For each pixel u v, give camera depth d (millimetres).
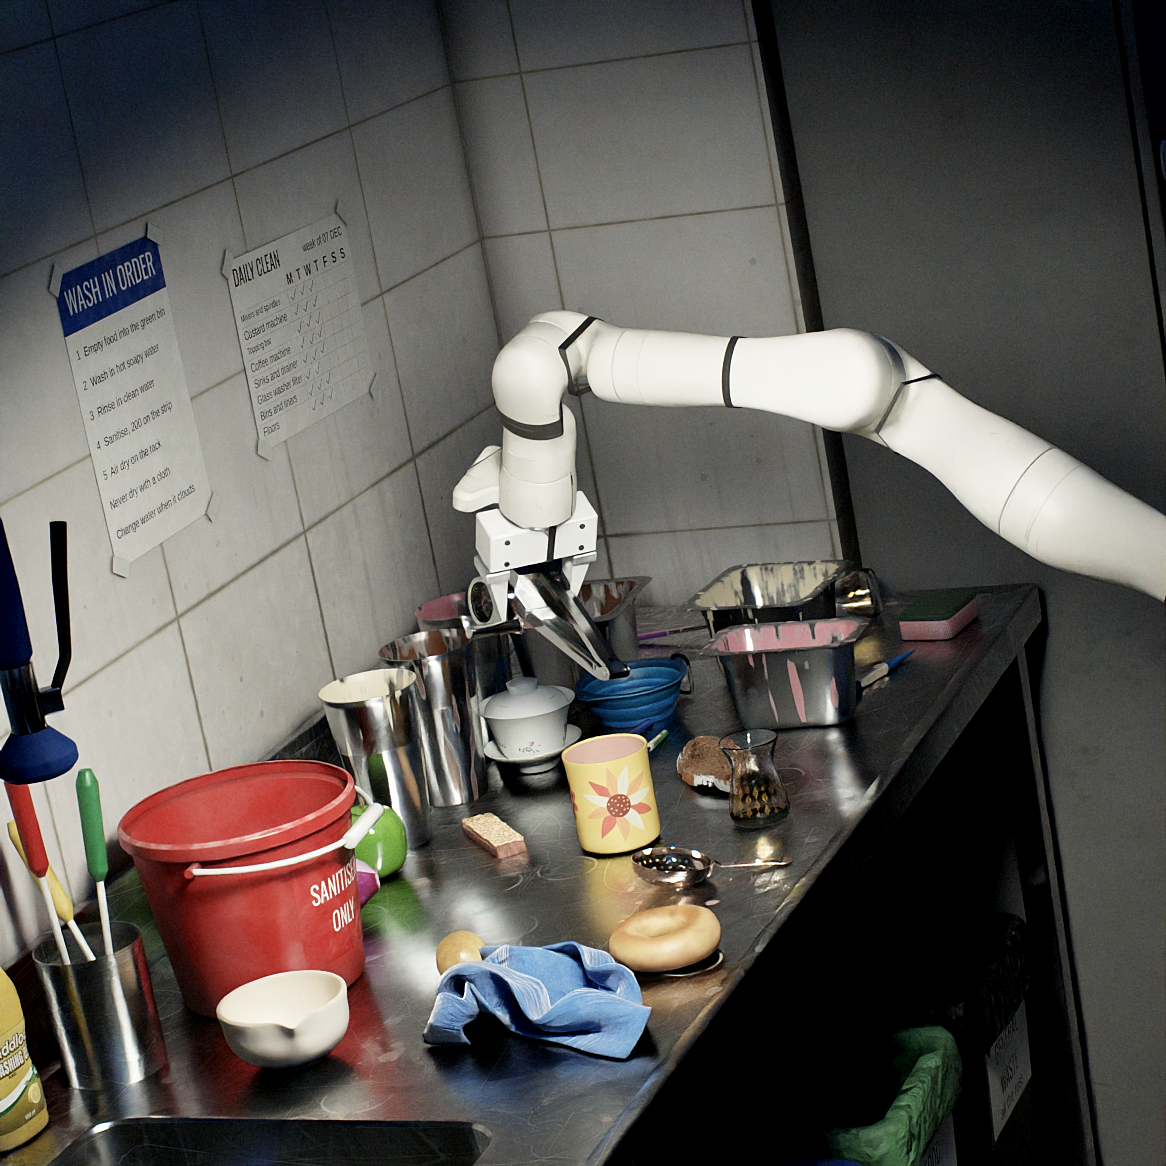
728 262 3851
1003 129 3696
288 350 3457
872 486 3894
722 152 3810
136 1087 2801
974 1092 3663
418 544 3732
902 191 3764
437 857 3252
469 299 3909
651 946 2836
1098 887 3948
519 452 2985
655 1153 2576
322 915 2902
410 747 3266
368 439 3629
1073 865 3951
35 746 2428
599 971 2784
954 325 3792
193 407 3263
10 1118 2702
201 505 3264
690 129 3816
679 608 3625
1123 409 3747
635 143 3847
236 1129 2698
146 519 3159
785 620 3582
